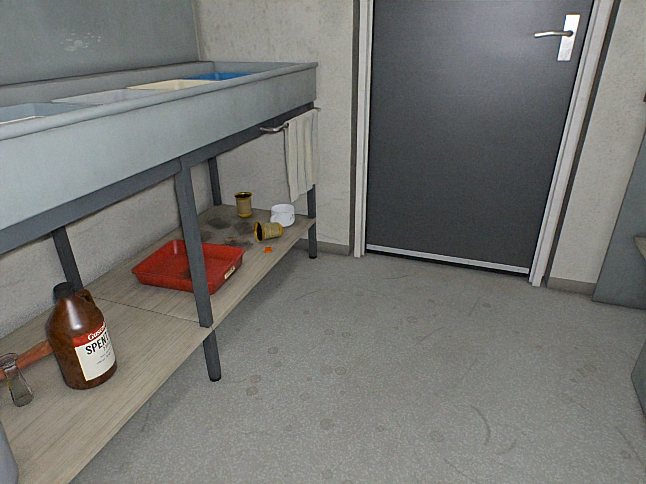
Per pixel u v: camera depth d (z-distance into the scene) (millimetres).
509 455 1180
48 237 1429
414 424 1276
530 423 1273
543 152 1753
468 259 2059
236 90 1271
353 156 2030
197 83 1671
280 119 1609
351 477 1129
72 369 1081
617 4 1460
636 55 1468
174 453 1200
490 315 1748
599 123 1588
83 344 1061
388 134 1943
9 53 1217
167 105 1008
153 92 1407
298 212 2210
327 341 1617
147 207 1843
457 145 1858
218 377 1443
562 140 1684
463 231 2012
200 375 1468
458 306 1806
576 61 1586
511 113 1733
